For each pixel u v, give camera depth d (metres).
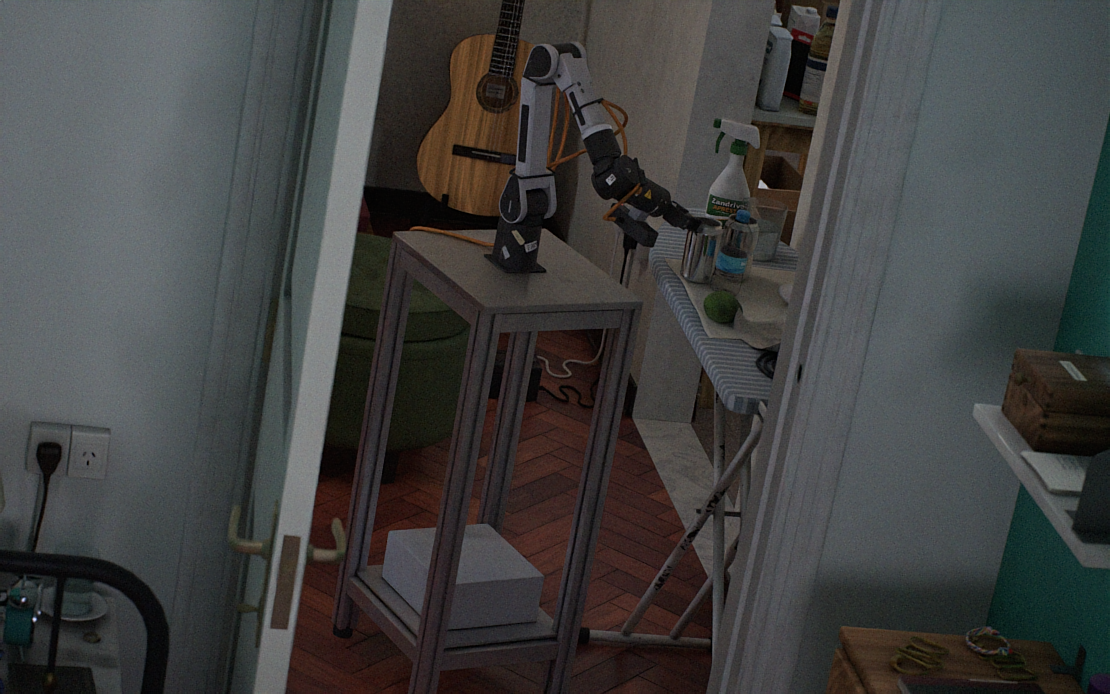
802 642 4.859
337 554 3.783
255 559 4.166
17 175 4.353
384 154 8.404
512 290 5.513
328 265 3.584
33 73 4.300
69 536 4.579
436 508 6.646
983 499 4.815
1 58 4.284
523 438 7.108
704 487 7.017
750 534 4.835
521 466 6.949
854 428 4.729
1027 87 4.560
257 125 4.373
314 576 6.218
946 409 4.743
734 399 5.121
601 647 6.138
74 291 4.434
